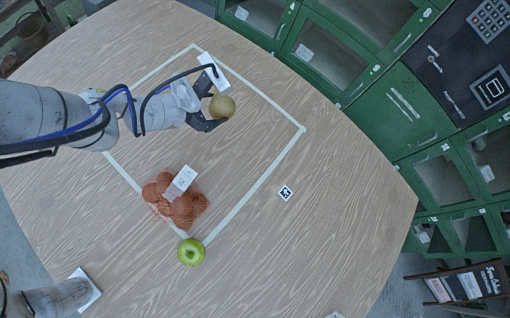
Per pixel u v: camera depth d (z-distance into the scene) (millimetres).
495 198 344
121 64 771
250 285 541
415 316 1011
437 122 490
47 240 560
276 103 725
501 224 330
